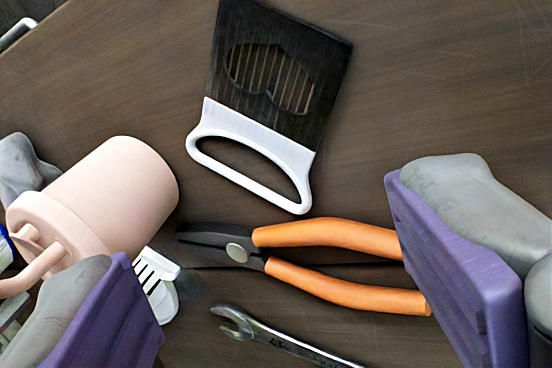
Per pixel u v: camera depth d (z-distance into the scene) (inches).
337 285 12.67
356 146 10.34
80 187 11.85
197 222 14.41
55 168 16.20
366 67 9.17
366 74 9.26
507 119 8.45
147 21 10.85
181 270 16.53
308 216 12.20
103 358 2.40
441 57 8.38
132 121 13.09
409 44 8.51
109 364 2.40
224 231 13.45
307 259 13.17
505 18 7.45
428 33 8.23
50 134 15.34
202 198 13.65
